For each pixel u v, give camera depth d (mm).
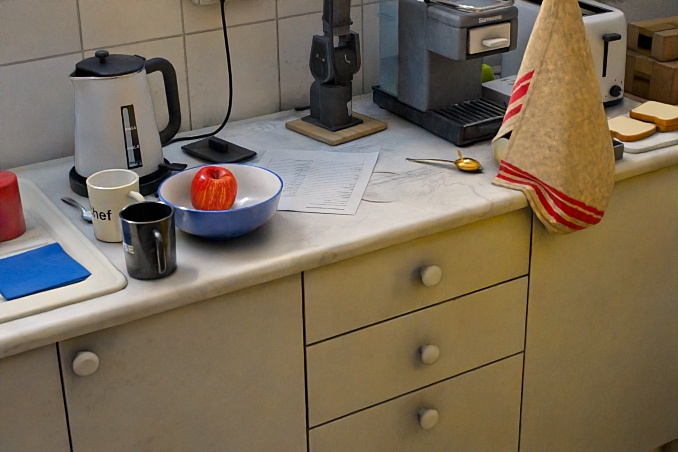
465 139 2192
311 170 2087
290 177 2063
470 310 2047
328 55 2184
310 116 2312
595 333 2254
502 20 2142
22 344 1579
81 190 1996
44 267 1748
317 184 2032
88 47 2103
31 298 1657
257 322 1806
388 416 2033
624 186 2146
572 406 2297
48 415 1665
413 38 2225
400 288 1940
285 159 2144
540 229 2068
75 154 2009
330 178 2056
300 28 2325
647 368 2383
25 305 1639
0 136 2075
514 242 2045
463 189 2004
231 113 2310
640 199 2183
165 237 1692
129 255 1702
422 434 2095
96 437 1723
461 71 2261
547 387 2235
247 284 1746
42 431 1670
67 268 1742
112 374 1698
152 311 1673
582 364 2267
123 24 2123
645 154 2140
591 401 2323
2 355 1571
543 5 1918
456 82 2264
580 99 1943
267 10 2271
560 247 2113
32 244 1829
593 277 2192
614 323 2274
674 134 2205
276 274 1767
